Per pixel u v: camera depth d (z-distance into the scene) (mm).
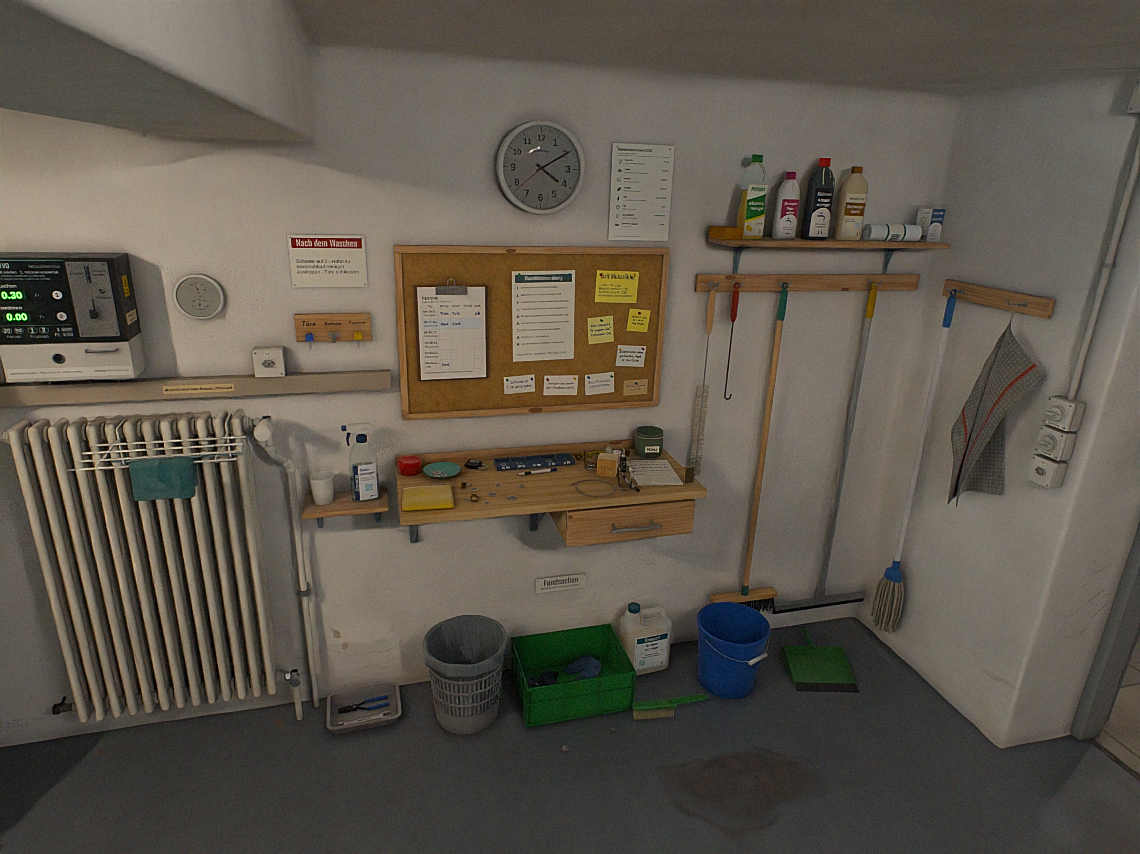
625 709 2558
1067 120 2096
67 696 2322
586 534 2192
